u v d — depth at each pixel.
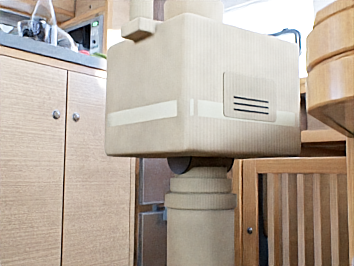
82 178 1.349
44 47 1.252
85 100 1.374
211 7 1.108
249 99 0.984
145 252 1.532
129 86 1.048
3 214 1.142
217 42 0.943
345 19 0.562
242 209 1.893
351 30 0.554
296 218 2.197
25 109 1.208
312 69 0.667
